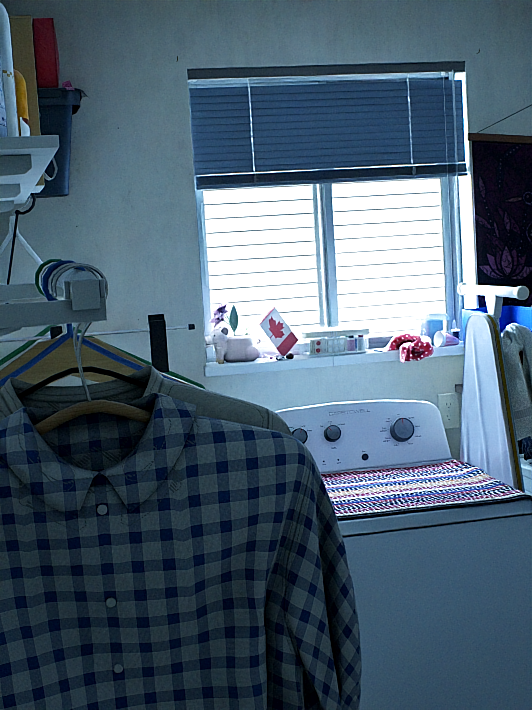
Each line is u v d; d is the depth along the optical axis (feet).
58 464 3.594
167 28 11.247
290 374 11.820
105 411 3.662
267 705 3.902
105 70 11.147
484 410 10.674
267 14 11.456
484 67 12.014
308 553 3.775
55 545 3.665
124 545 3.680
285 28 11.508
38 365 4.535
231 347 11.742
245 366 11.605
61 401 3.934
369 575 9.459
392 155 11.931
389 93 11.867
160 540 3.695
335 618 3.844
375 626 9.508
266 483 3.744
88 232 11.240
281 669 3.827
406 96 11.923
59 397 3.929
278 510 3.749
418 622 9.592
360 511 9.575
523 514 9.826
